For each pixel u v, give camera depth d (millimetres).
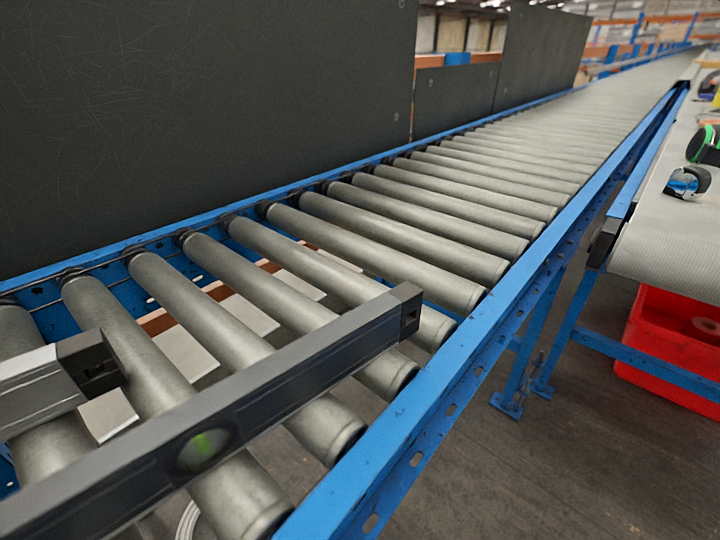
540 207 661
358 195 728
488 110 1545
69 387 287
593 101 1852
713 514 875
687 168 648
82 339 289
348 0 767
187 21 550
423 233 568
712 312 1393
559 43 1928
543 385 1153
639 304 1143
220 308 416
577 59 2320
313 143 838
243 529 226
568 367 1271
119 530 221
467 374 500
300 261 510
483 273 498
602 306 1563
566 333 1012
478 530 849
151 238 575
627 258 570
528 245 554
